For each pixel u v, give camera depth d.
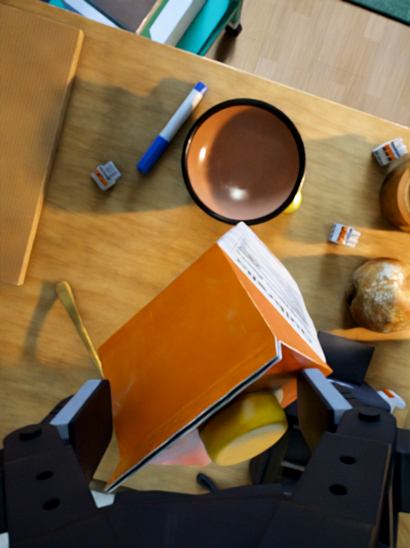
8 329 0.530
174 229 0.522
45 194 0.511
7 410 0.542
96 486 0.578
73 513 0.057
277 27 1.350
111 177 0.491
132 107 0.503
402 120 1.401
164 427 0.122
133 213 0.518
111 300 0.530
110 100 0.501
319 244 0.532
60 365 0.538
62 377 0.540
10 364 0.535
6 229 0.501
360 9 1.353
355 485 0.061
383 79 1.383
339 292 0.541
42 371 0.538
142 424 0.131
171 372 0.132
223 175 0.491
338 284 0.539
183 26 1.092
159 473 0.561
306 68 1.369
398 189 0.479
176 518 0.064
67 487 0.064
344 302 0.542
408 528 0.541
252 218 0.467
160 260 0.526
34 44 0.477
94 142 0.506
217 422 0.128
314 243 0.531
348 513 0.055
